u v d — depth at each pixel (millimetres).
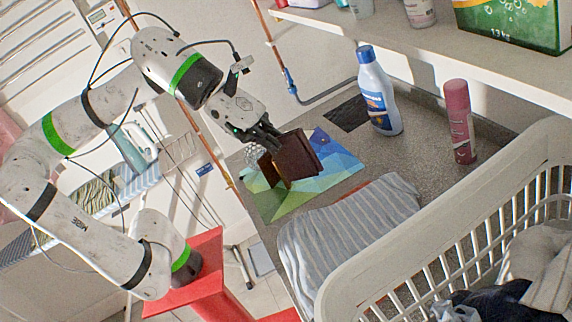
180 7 1084
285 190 1066
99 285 2123
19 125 1586
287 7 1089
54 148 834
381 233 772
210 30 1147
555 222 602
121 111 868
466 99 759
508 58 428
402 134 1059
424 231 495
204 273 1142
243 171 1234
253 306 1899
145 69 716
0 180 668
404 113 1136
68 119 819
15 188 685
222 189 2145
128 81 827
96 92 836
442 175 872
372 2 725
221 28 1157
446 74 941
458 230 529
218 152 2037
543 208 679
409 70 1107
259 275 2053
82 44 1556
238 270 2148
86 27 1493
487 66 433
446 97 776
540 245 443
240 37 1191
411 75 1113
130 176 1665
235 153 1352
